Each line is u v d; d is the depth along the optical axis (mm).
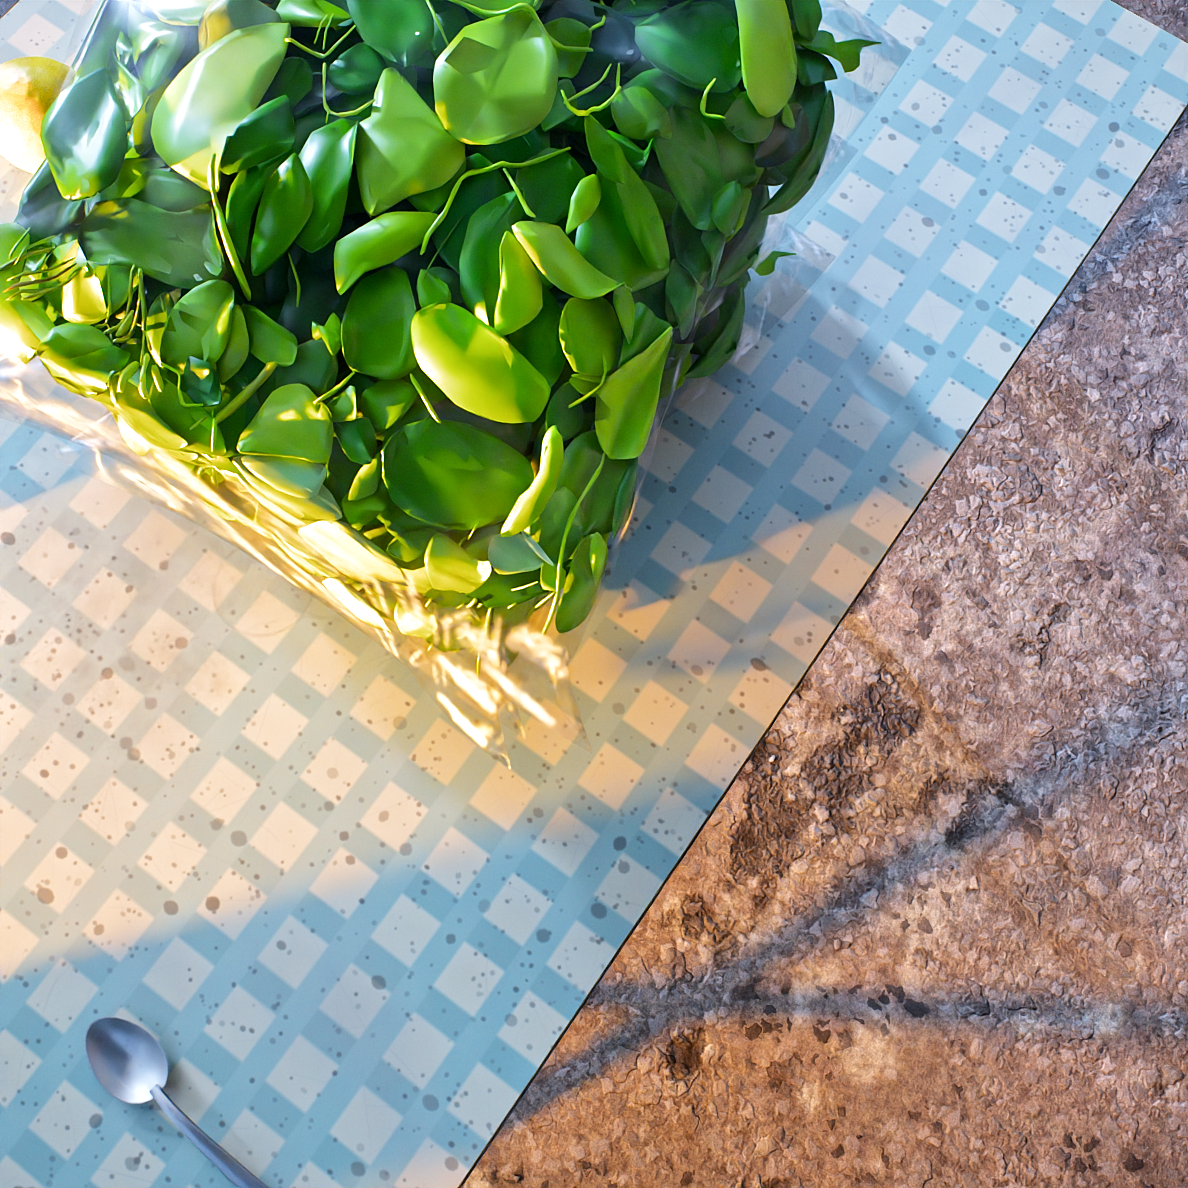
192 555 565
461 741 542
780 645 556
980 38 651
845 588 564
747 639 557
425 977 514
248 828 530
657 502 575
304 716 544
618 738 543
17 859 525
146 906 521
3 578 560
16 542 565
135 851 527
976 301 607
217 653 552
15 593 559
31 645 552
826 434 585
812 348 598
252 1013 509
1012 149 632
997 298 607
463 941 518
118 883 523
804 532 571
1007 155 630
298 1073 503
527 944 518
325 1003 510
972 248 615
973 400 591
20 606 557
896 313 604
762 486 578
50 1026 507
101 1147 494
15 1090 500
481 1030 508
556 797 536
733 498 576
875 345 599
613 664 553
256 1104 499
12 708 544
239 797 534
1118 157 631
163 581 561
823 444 584
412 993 512
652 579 564
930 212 620
